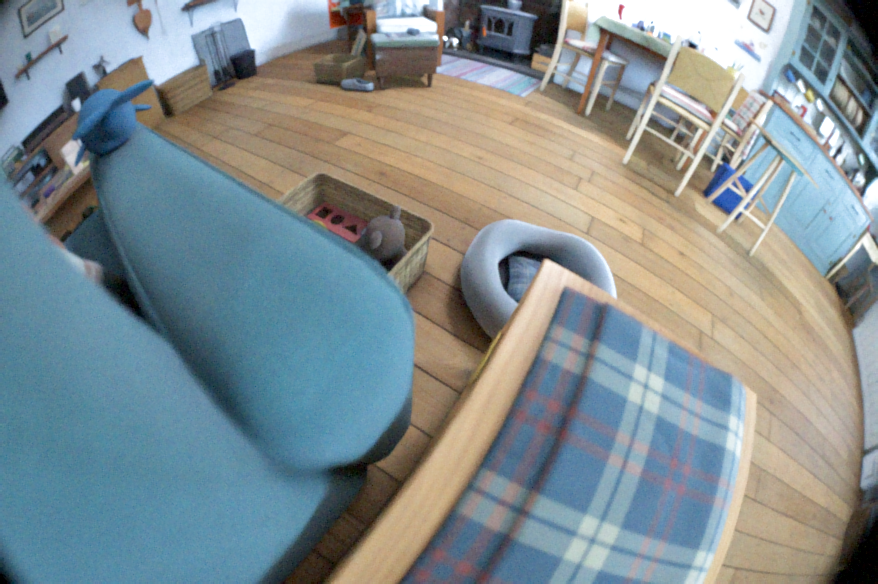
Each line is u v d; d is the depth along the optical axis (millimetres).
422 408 675
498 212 1062
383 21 1718
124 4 823
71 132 938
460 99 1669
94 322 63
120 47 1076
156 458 56
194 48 1678
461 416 246
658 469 194
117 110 195
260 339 130
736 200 1176
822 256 1043
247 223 171
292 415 126
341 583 158
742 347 756
